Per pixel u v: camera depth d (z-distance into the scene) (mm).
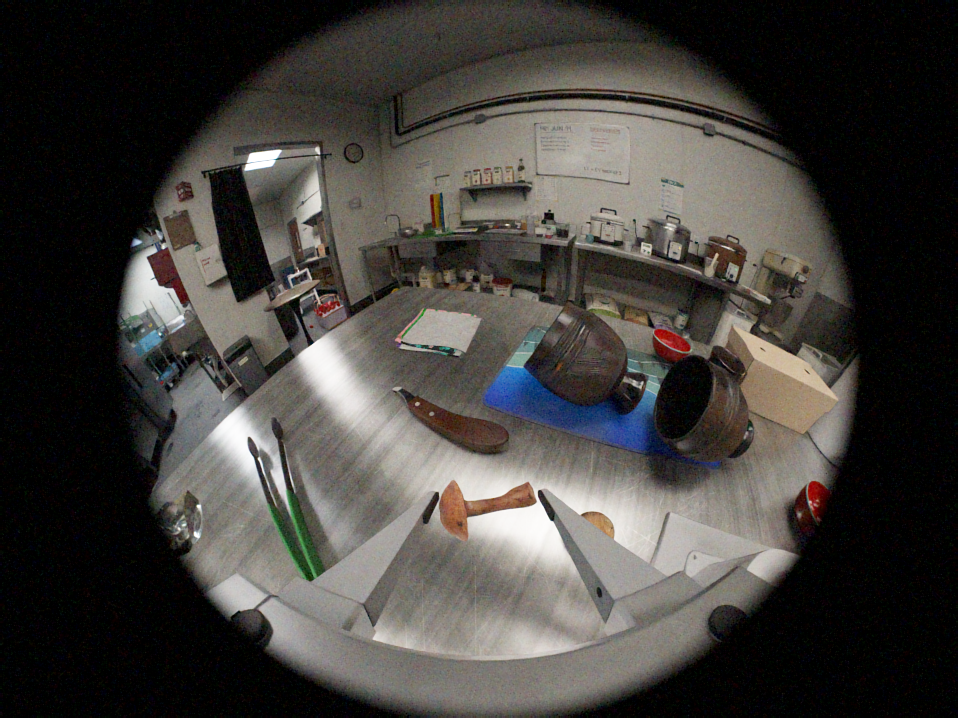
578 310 267
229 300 1102
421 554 155
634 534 148
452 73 1102
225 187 640
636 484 197
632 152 1148
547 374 269
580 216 1797
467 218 2307
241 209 887
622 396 258
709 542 101
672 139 864
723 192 875
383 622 86
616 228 1344
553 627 87
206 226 659
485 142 1641
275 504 160
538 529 177
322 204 1779
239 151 597
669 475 192
